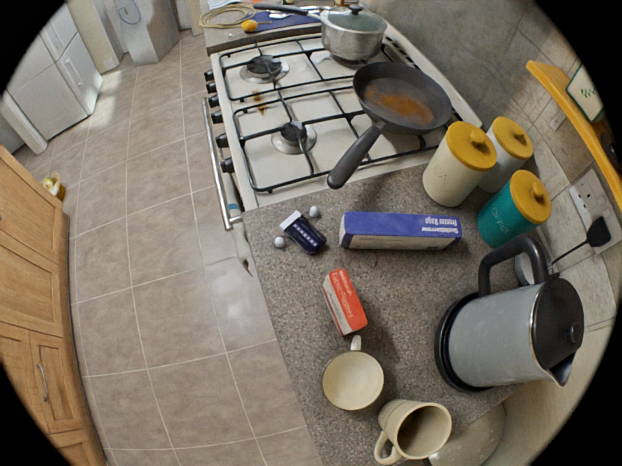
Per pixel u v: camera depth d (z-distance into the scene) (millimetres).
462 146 412
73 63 1414
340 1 752
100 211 1549
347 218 447
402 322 443
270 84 708
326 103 677
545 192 383
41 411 666
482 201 532
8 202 864
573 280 412
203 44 2241
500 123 443
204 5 911
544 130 413
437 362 404
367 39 629
